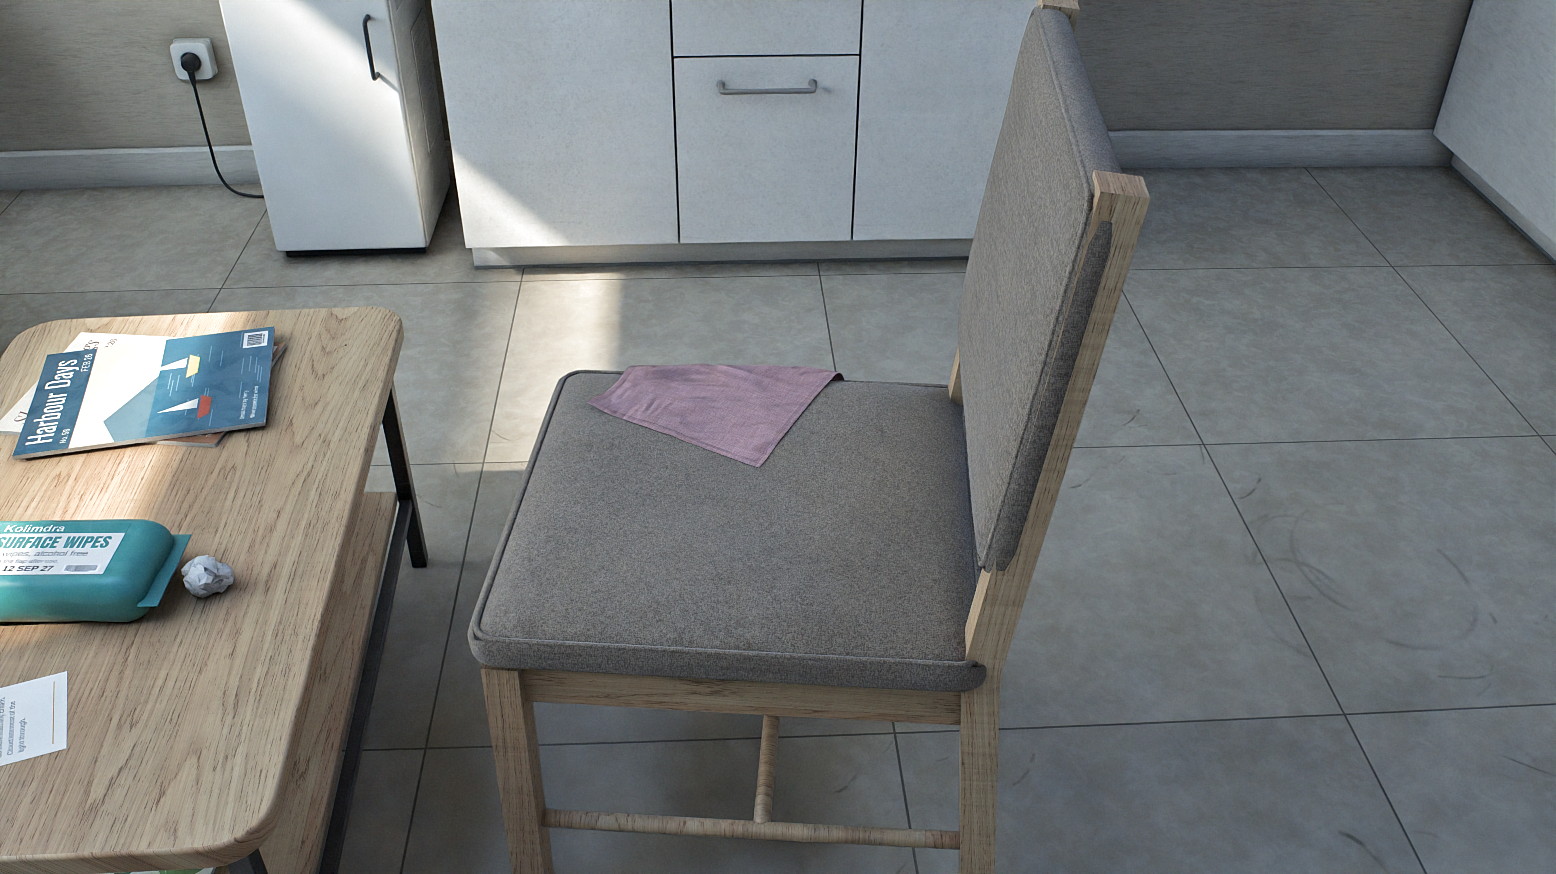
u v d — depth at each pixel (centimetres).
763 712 120.7
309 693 119.6
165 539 127.8
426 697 173.0
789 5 230.7
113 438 146.5
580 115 240.9
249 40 240.2
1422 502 207.3
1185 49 292.3
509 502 206.0
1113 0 284.9
